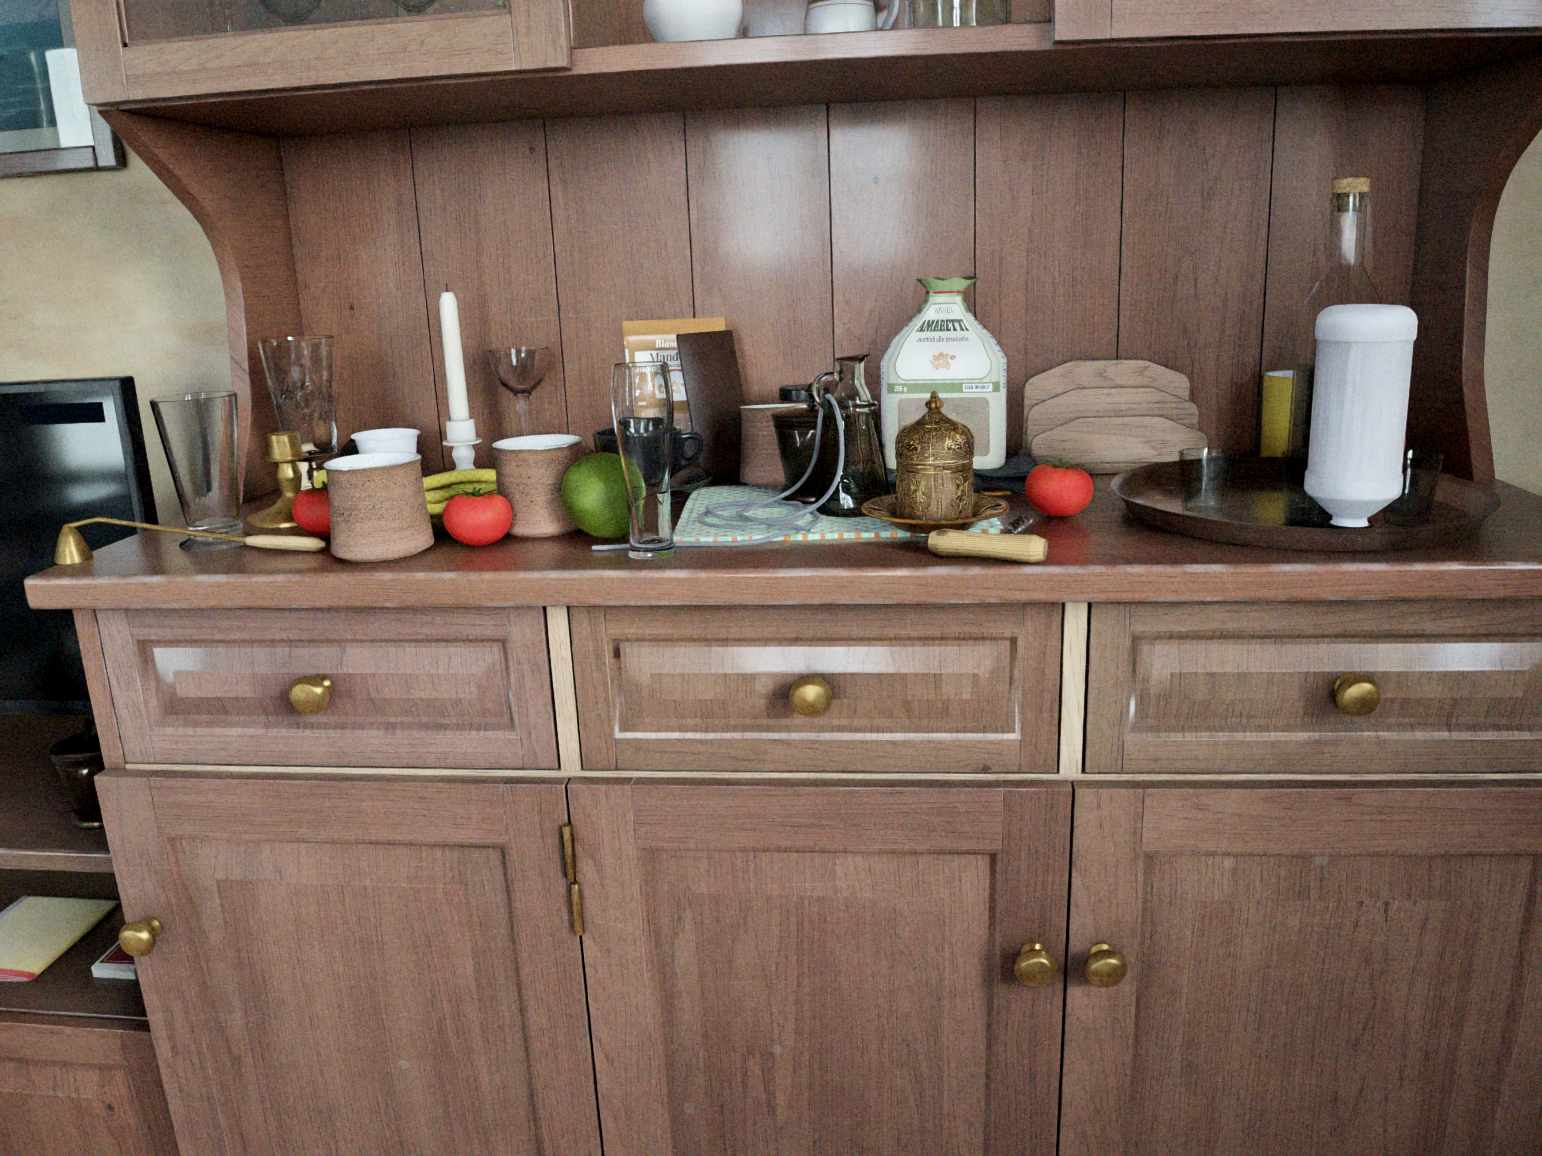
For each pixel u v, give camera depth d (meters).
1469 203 1.113
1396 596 0.866
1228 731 0.942
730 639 0.964
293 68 0.998
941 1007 1.014
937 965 1.003
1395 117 1.206
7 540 1.288
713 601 0.920
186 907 1.072
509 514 1.012
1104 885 0.966
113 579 0.967
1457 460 1.152
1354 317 0.839
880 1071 1.038
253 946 1.070
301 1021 1.087
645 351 1.282
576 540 1.026
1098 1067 1.014
